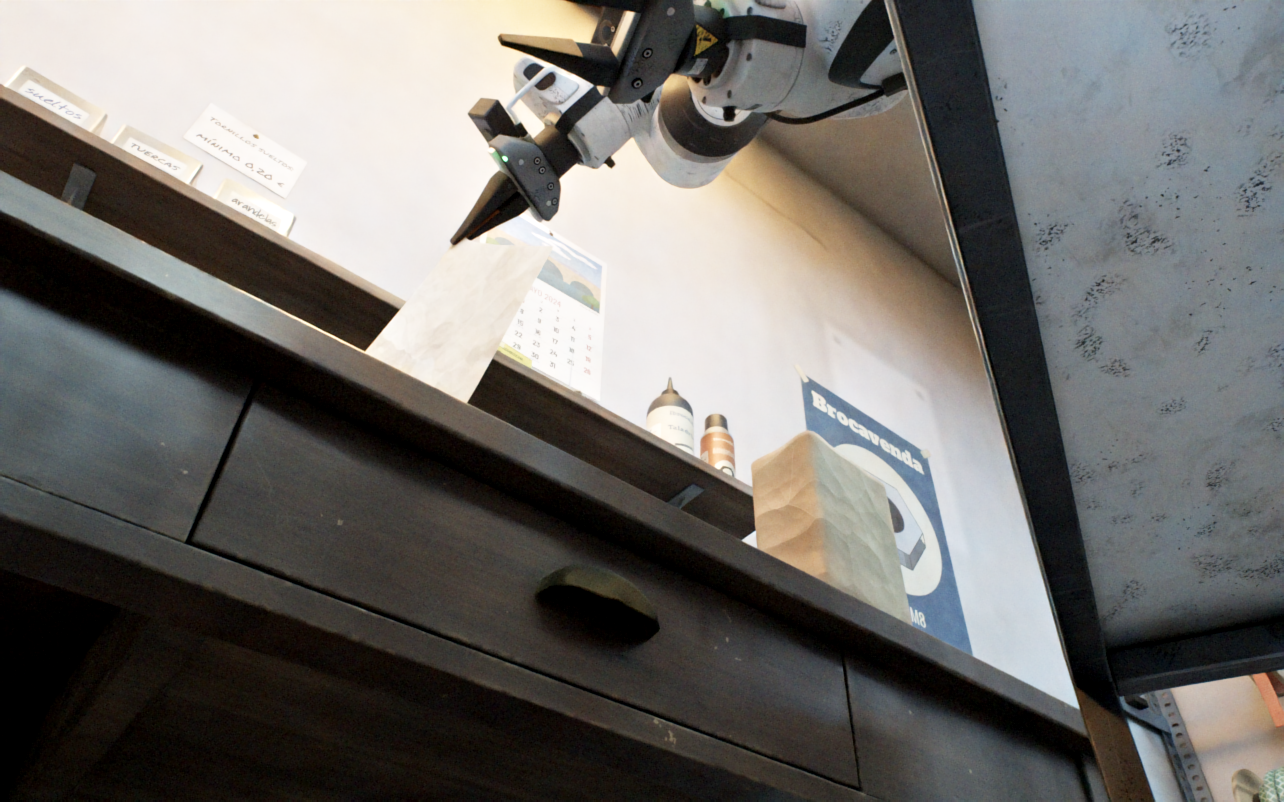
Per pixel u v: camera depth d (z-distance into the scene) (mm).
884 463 2070
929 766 704
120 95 1261
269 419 504
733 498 1377
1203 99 391
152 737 613
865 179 2779
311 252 1081
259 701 573
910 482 2099
